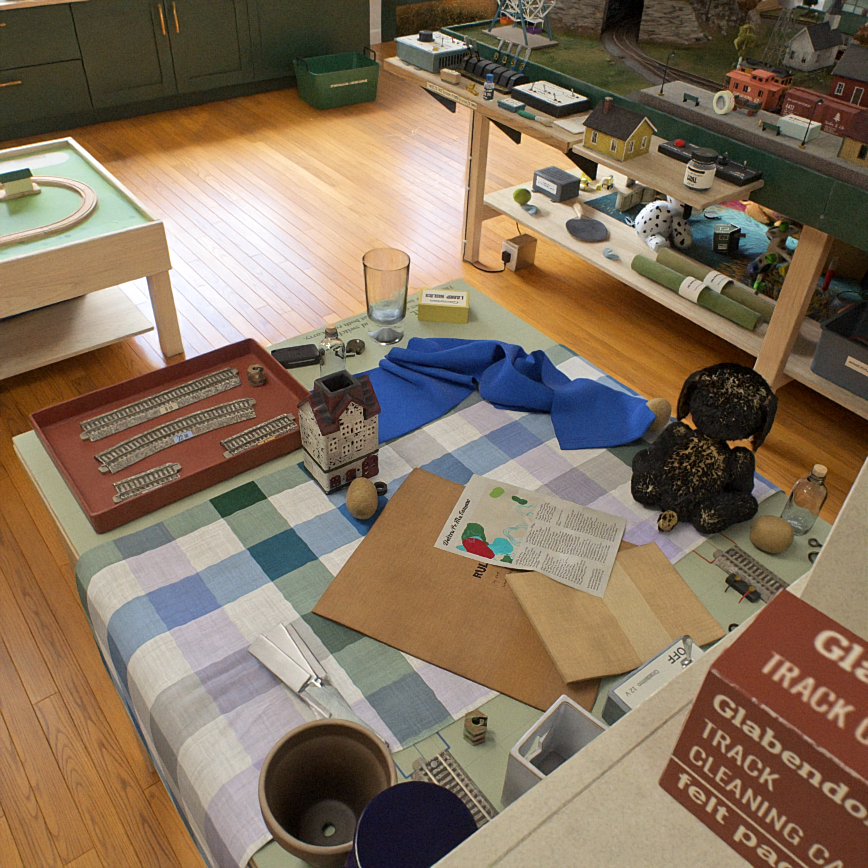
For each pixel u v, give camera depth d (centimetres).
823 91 246.3
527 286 320.2
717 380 99.3
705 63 264.0
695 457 103.1
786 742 35.8
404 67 265.0
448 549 100.1
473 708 84.3
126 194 259.0
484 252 340.2
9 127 408.6
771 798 38.1
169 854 153.7
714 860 41.6
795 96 211.0
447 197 379.9
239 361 128.8
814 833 37.0
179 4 420.9
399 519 102.9
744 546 103.2
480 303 145.6
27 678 180.8
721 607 95.7
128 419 115.6
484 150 304.5
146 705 85.5
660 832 42.6
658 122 224.5
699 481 102.3
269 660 85.3
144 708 86.1
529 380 119.0
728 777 39.8
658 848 42.0
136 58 422.8
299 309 301.0
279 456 112.4
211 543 100.1
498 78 251.2
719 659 37.8
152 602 92.2
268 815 65.2
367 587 94.6
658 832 42.6
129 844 154.8
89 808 159.7
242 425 116.9
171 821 158.3
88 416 117.1
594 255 288.9
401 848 54.1
